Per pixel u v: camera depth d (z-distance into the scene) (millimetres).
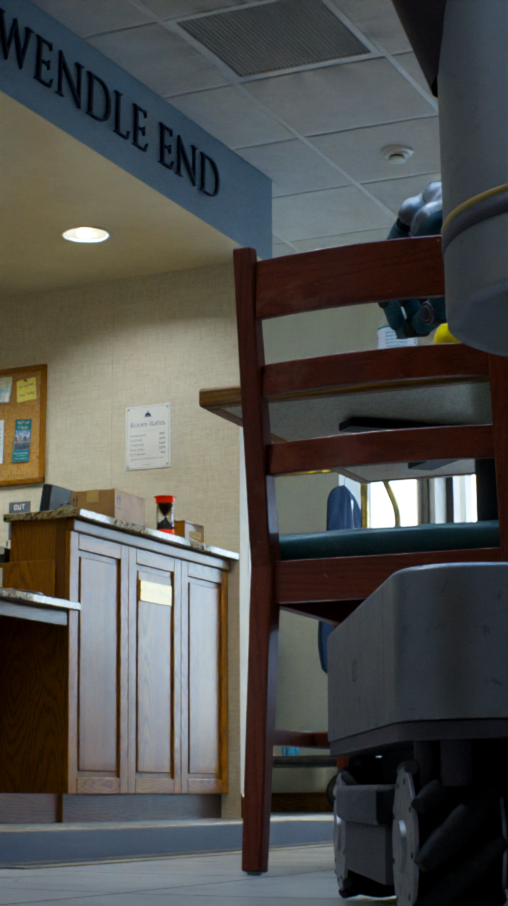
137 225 6784
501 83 1544
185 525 6815
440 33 1649
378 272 2297
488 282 1528
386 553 2346
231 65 6217
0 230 6820
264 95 6479
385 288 2290
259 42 6025
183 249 7093
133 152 6249
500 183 1530
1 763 5840
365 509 8000
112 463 7337
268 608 2339
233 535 7032
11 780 5811
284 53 6112
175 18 5811
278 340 9039
